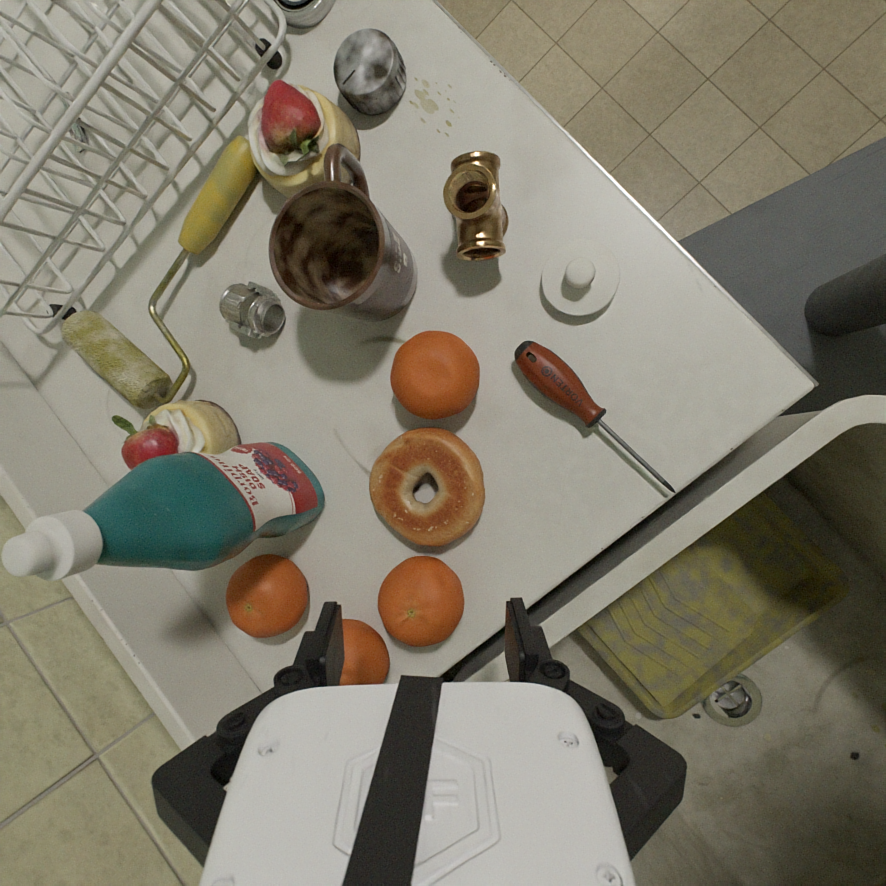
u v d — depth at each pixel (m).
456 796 0.130
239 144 0.414
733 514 0.656
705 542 0.666
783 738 0.658
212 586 0.472
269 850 0.119
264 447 0.415
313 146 0.376
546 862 0.116
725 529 0.659
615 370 0.378
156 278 0.470
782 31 1.089
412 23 0.401
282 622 0.409
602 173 0.374
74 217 0.400
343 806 0.128
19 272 0.478
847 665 0.637
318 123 0.370
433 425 0.414
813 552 0.592
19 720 0.333
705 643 0.646
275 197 0.437
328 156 0.341
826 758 0.648
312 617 0.449
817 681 0.646
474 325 0.402
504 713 0.155
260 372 0.449
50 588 0.406
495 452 0.403
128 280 0.477
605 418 0.382
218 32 0.363
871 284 0.844
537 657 0.199
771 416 0.355
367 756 0.142
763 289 1.111
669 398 0.370
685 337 0.366
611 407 0.380
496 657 0.412
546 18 1.201
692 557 0.662
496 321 0.397
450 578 0.384
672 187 1.155
